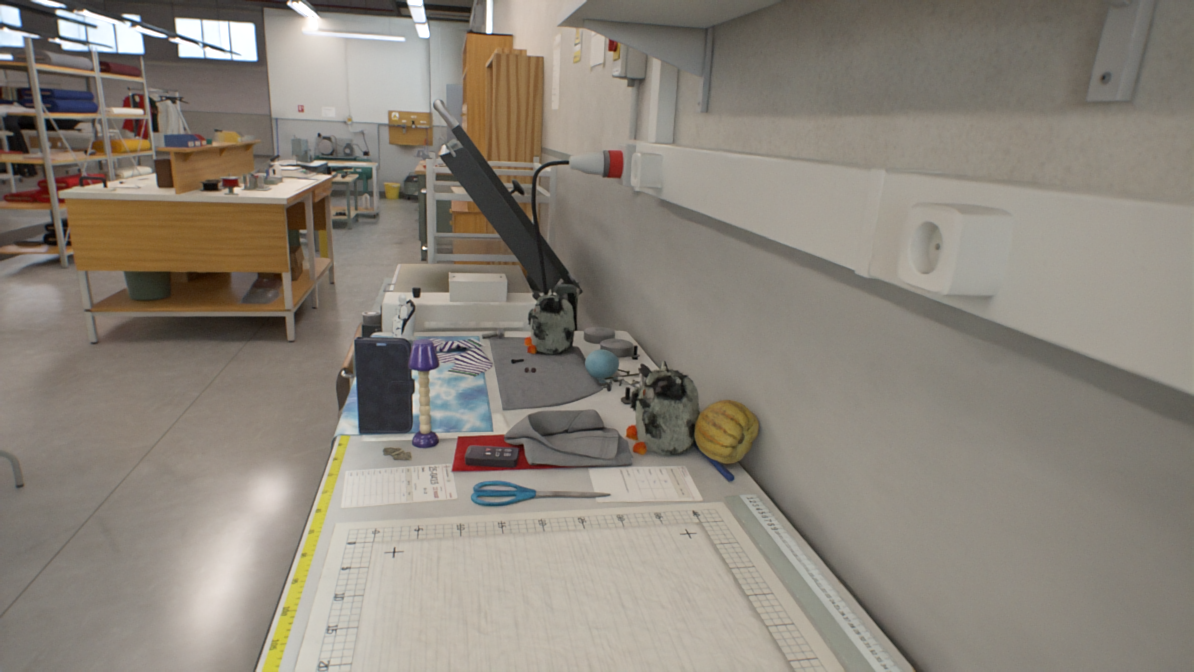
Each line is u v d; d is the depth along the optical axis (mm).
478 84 5113
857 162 826
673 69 1454
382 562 799
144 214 4154
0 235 7560
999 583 618
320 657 657
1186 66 457
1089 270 457
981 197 549
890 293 766
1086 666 534
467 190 1876
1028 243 505
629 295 1876
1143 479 488
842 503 865
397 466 1049
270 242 4325
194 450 3045
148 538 2411
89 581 2180
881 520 786
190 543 2395
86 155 6805
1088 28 527
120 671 1840
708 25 1225
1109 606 515
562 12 1262
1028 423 585
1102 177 517
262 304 4544
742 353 1155
